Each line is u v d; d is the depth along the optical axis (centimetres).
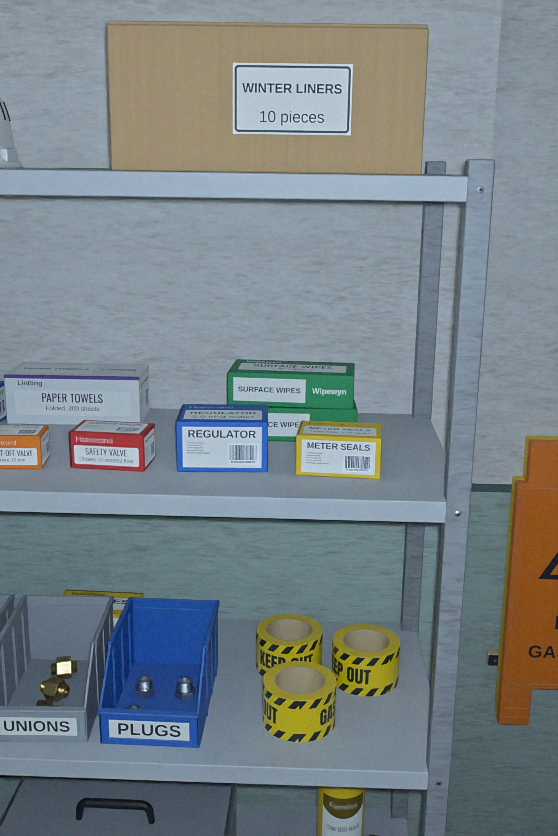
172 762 132.8
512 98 167.0
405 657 162.3
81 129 153.7
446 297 159.2
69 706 135.8
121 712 134.4
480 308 113.2
